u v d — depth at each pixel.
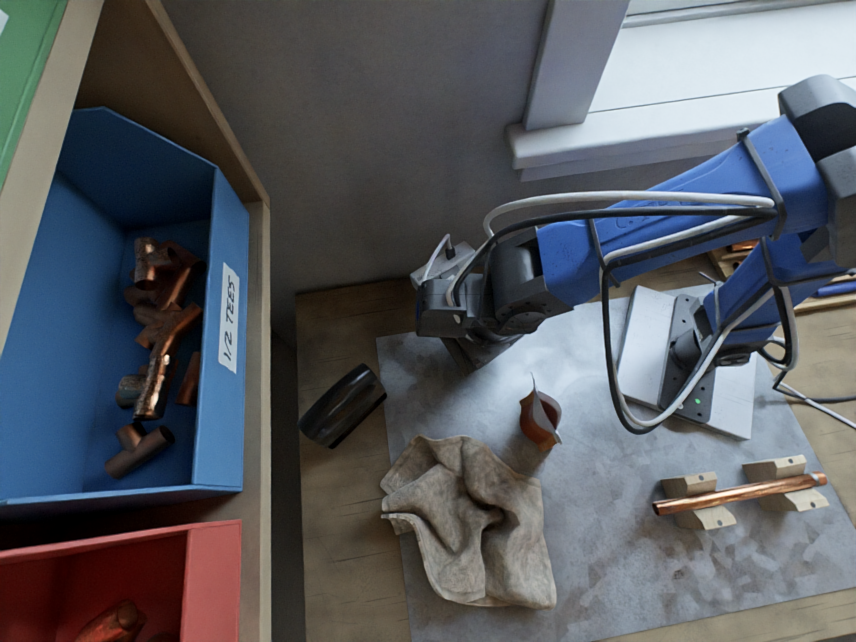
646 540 0.541
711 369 0.589
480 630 0.503
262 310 0.362
